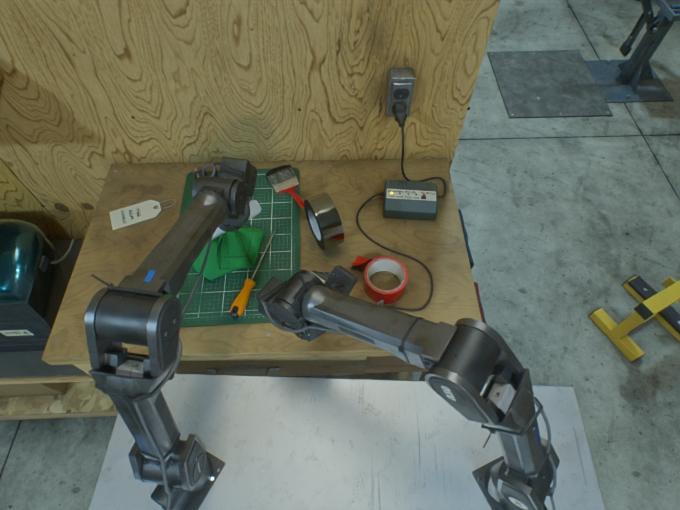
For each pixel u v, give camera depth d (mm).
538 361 1829
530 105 2694
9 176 1240
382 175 1183
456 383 464
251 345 922
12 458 1631
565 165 2433
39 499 1559
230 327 944
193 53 942
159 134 1126
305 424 811
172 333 515
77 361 923
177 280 552
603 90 2769
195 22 887
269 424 811
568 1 3350
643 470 1611
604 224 2214
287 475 765
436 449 788
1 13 866
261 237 1052
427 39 929
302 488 755
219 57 951
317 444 792
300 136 1142
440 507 740
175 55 945
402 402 832
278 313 679
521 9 3292
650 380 1789
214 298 978
